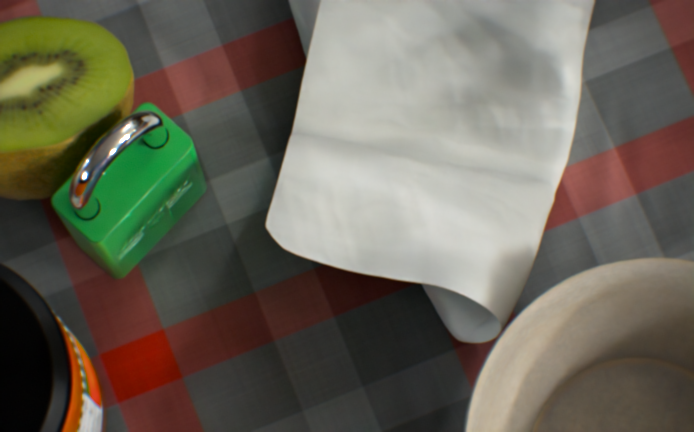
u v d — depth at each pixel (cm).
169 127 54.1
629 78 59.1
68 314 57.8
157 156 53.9
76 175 51.5
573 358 56.1
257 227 58.3
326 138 56.1
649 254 57.9
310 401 57.1
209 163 58.8
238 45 59.6
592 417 56.5
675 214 58.2
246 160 58.8
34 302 49.9
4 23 57.6
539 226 55.5
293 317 57.7
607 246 58.0
